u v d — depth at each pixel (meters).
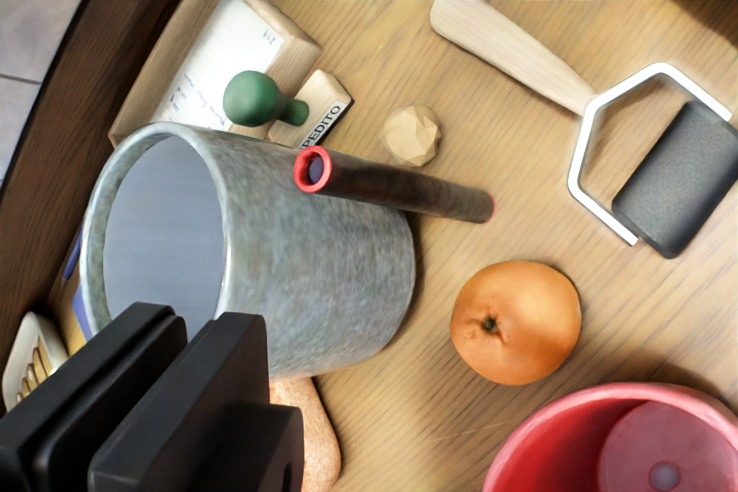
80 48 0.442
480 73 0.325
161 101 0.487
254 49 0.423
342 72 0.382
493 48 0.287
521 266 0.270
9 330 0.596
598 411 0.228
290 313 0.247
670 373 0.257
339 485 0.362
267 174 0.249
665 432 0.248
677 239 0.234
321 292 0.259
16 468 0.051
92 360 0.069
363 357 0.320
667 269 0.262
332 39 0.389
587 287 0.285
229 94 0.331
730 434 0.158
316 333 0.265
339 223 0.271
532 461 0.218
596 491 0.262
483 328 0.259
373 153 0.364
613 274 0.277
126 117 0.487
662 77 0.267
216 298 0.352
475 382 0.316
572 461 0.248
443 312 0.330
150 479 0.051
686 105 0.233
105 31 0.446
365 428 0.354
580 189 0.261
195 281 0.343
